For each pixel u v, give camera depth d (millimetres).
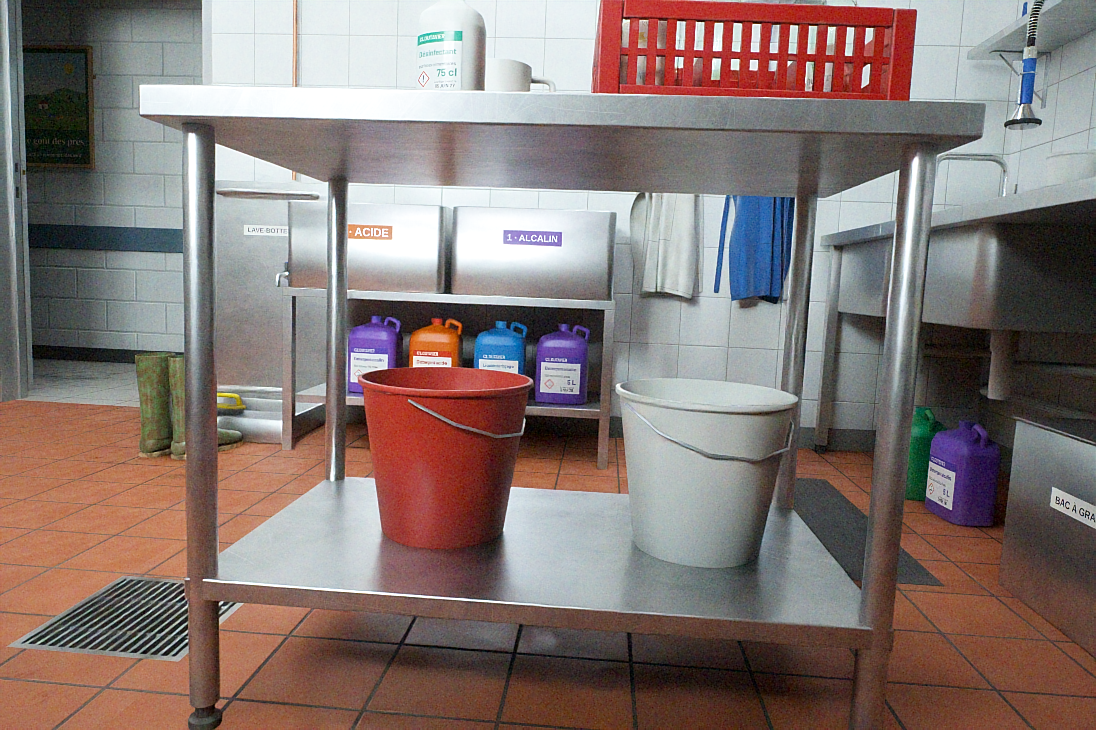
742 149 953
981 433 2042
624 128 857
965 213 1725
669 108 848
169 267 4647
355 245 2524
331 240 1434
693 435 1059
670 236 2881
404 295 2529
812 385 2985
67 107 4582
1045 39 2468
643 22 967
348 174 1355
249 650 1235
